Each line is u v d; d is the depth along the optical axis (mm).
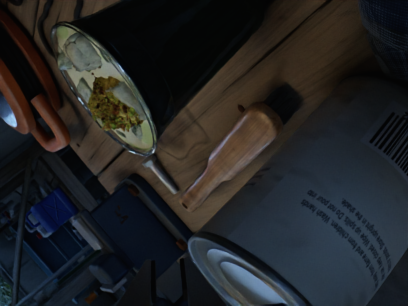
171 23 326
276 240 256
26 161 2848
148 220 782
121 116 325
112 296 6393
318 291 245
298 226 261
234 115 492
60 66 348
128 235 762
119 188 789
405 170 289
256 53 417
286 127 444
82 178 3953
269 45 400
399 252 283
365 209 271
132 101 305
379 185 280
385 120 305
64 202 2920
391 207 277
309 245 255
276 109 440
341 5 329
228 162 467
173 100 322
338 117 314
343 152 291
